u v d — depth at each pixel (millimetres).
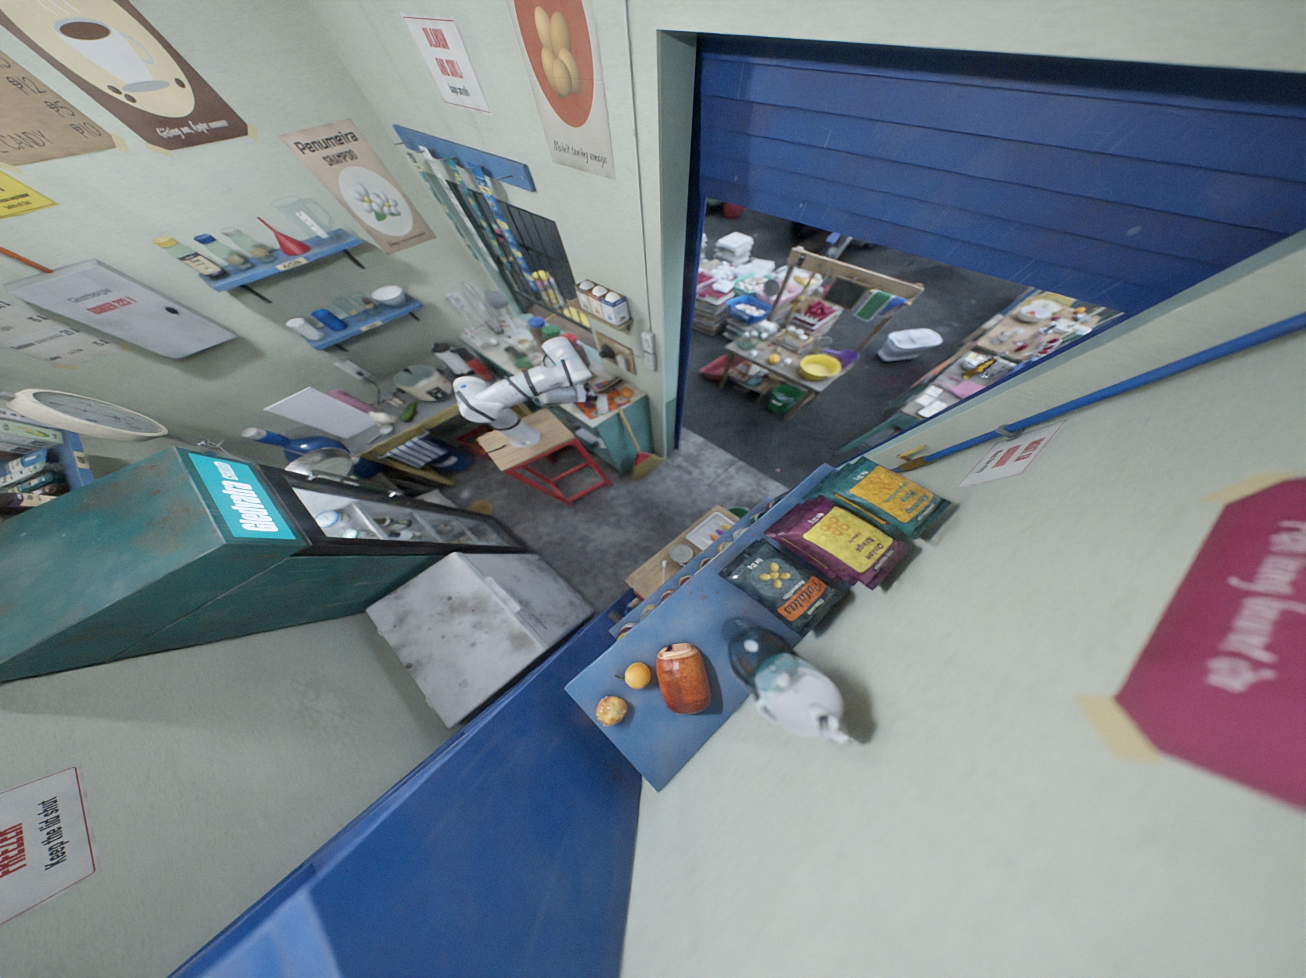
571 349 899
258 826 600
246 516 687
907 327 2896
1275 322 306
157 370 1137
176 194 896
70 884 445
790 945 177
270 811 626
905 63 370
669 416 1637
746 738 350
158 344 1046
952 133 398
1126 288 423
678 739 395
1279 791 117
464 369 1748
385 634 1072
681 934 222
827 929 172
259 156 932
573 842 286
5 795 468
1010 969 125
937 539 424
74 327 958
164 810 547
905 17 299
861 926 164
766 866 221
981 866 153
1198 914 110
